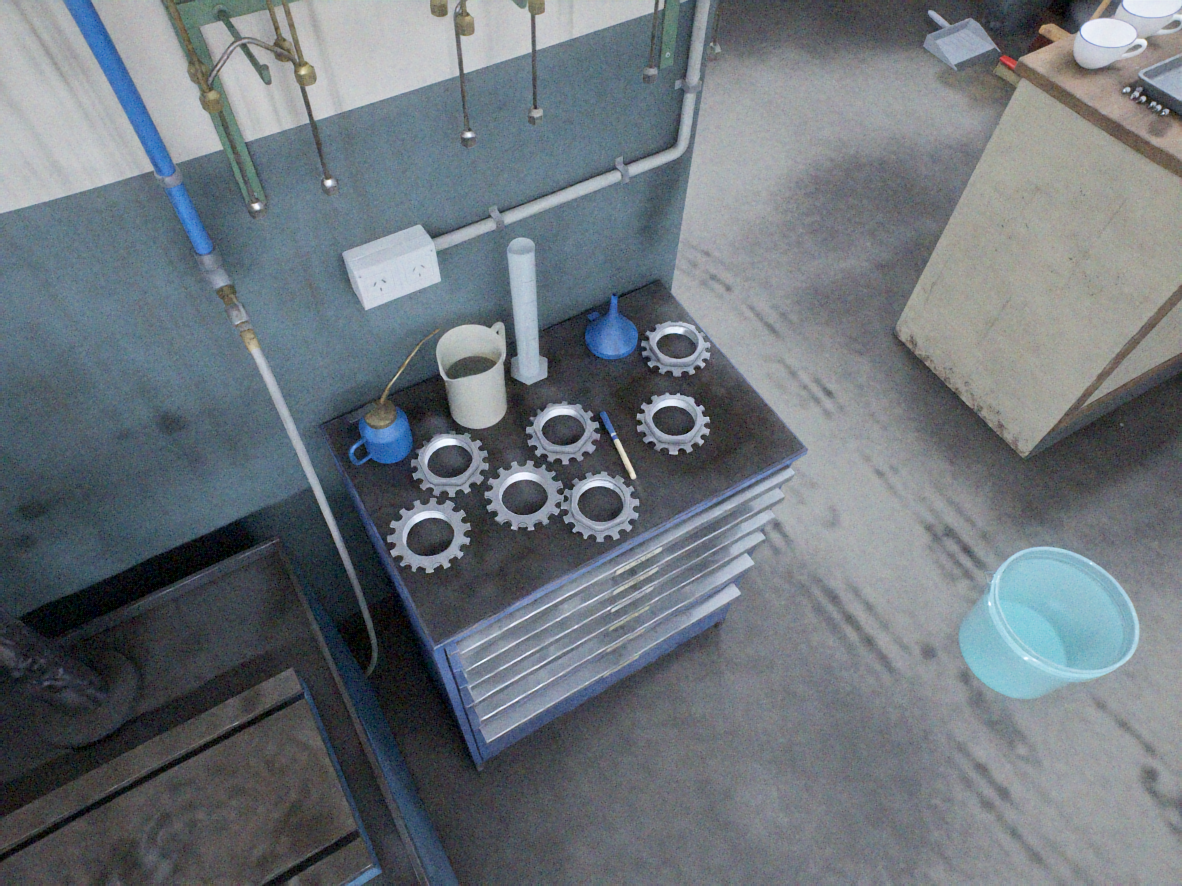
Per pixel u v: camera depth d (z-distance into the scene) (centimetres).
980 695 213.8
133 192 100.8
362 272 121.4
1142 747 208.1
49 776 123.1
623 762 203.4
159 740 117.9
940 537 238.0
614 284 163.0
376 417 135.8
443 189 124.0
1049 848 195.3
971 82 354.6
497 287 146.0
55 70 88.0
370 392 149.4
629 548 137.1
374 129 110.9
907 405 263.1
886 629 222.8
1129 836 197.5
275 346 130.0
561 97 122.8
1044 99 200.4
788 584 229.3
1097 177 197.2
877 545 236.3
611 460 144.0
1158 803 201.6
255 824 112.2
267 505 158.7
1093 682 216.2
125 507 139.7
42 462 124.1
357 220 120.3
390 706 209.9
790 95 348.7
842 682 214.9
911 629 223.0
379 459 141.9
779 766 203.5
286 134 105.2
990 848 194.8
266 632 134.8
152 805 113.5
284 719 119.6
